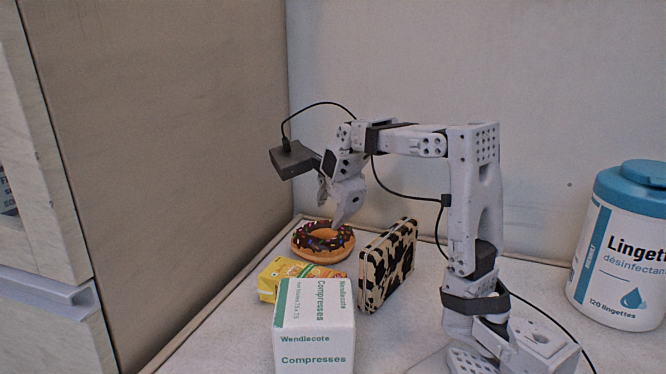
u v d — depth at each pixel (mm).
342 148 483
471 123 373
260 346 454
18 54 281
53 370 426
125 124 371
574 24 499
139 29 370
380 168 664
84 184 340
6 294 391
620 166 487
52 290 351
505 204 612
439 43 561
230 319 494
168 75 411
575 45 506
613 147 533
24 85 287
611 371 425
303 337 359
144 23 374
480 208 367
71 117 321
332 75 634
